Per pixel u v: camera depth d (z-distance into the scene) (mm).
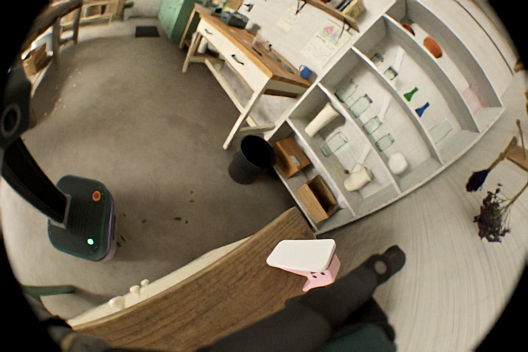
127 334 61
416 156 849
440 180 546
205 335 115
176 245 779
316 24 1019
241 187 1263
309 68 1165
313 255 183
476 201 221
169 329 98
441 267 213
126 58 1209
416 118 597
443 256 236
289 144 1420
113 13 1150
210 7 1510
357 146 1166
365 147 1105
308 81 1208
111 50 1100
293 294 209
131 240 632
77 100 655
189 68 1750
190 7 1456
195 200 1002
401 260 57
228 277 181
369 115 1031
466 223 222
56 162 422
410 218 565
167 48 1758
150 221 760
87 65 794
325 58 1096
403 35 494
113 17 1320
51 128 412
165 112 1212
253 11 1349
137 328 75
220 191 1144
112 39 1179
